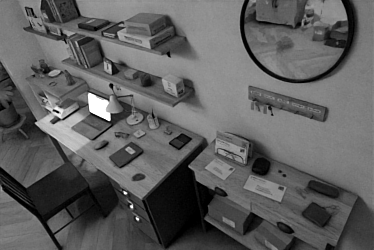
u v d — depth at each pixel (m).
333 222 1.406
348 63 1.164
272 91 1.497
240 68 1.548
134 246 2.335
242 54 1.485
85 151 2.202
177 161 1.983
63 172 2.465
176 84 1.786
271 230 1.941
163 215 2.086
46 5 2.203
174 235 2.323
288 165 1.741
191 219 2.454
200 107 1.982
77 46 2.257
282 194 1.565
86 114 2.598
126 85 2.055
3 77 4.646
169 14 1.661
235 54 1.515
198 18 1.538
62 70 3.279
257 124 1.712
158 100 1.862
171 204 2.123
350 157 1.418
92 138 2.288
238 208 2.051
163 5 1.651
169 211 2.134
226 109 1.816
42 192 2.320
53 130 2.476
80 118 2.561
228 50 1.530
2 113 3.412
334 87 1.262
